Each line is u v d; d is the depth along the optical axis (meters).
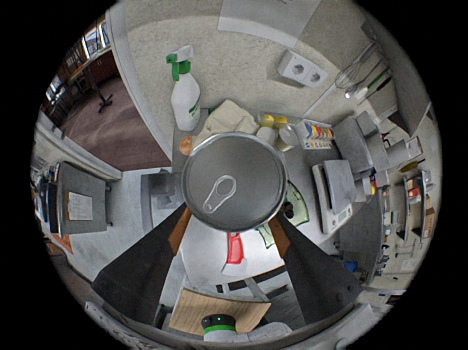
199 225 0.286
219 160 0.100
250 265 0.278
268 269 0.282
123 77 0.171
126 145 1.063
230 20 0.116
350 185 0.364
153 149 1.146
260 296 0.353
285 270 1.057
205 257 0.261
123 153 1.028
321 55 0.186
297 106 0.446
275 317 0.474
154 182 0.187
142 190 0.160
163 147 0.638
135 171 1.024
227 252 0.279
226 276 0.253
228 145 0.105
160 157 1.143
